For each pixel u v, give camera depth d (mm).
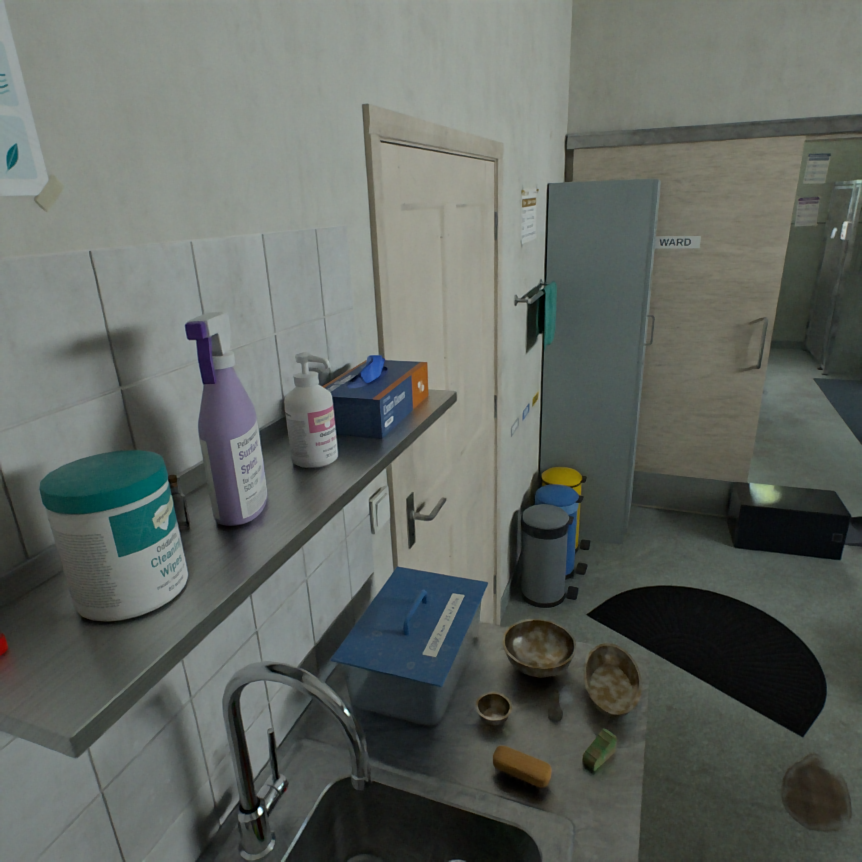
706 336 3238
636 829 903
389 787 986
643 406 3483
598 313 2936
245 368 882
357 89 1121
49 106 581
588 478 3248
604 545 3310
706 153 2955
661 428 3490
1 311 550
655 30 2901
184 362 768
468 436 2044
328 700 719
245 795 847
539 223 2750
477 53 1731
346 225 1131
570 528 2927
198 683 851
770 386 5899
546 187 2820
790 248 6911
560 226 2860
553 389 3146
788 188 2888
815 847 1755
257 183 880
